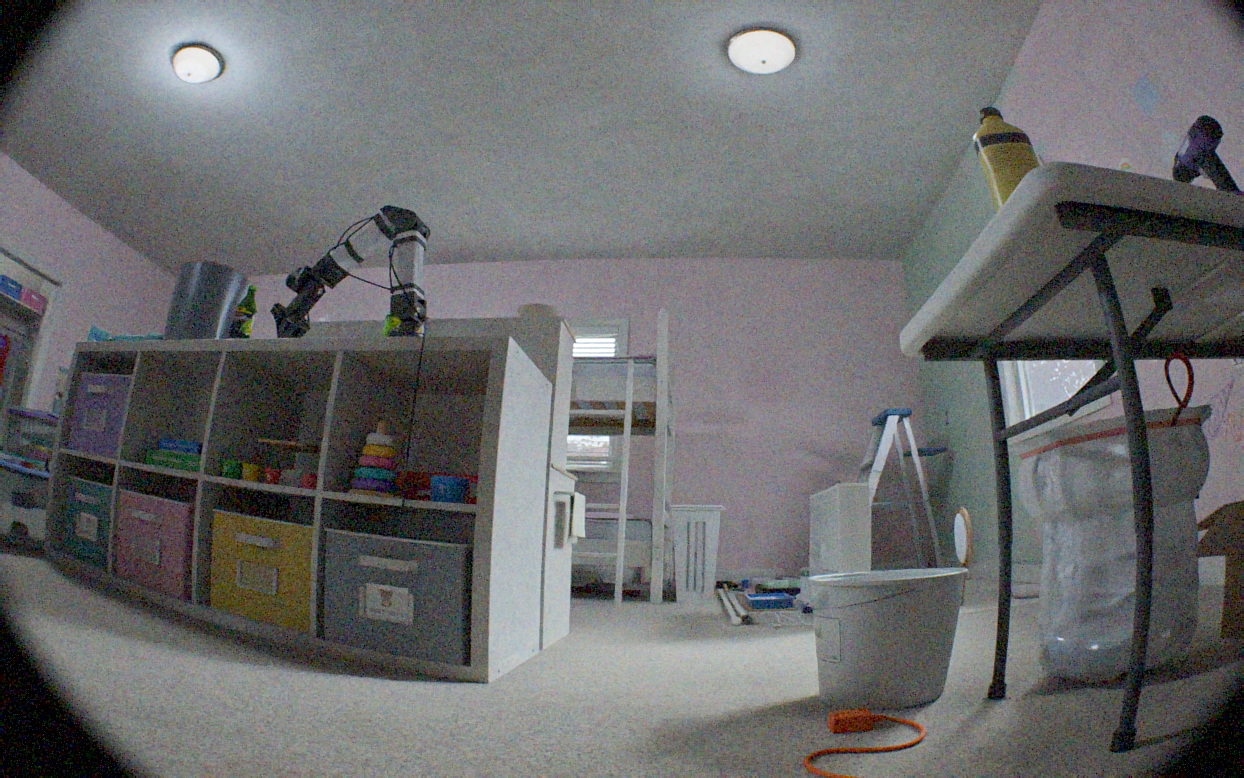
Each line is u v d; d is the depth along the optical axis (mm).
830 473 4228
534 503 1391
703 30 2554
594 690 987
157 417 1367
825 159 3547
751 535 4110
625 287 4883
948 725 646
